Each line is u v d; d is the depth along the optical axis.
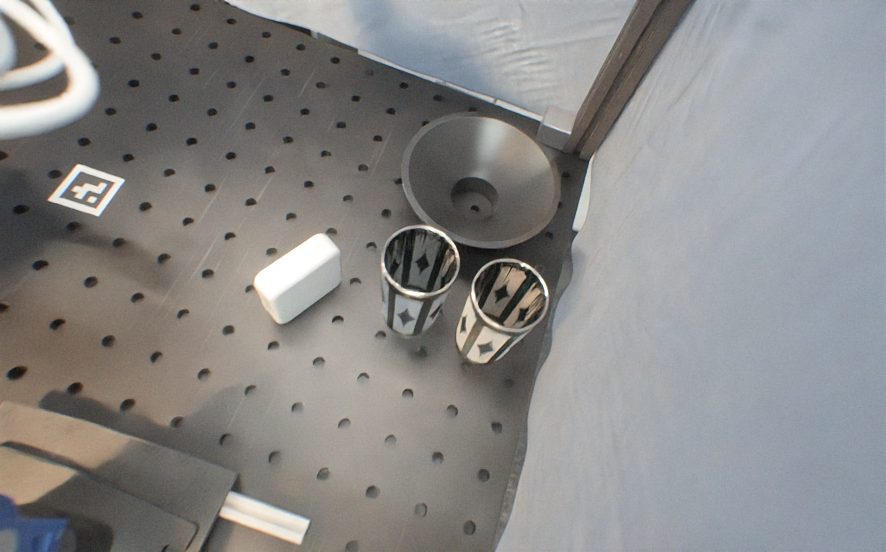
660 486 0.272
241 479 0.511
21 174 0.604
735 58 0.378
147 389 0.531
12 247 0.570
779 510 0.190
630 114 0.623
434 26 0.681
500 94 0.747
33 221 0.584
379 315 0.598
